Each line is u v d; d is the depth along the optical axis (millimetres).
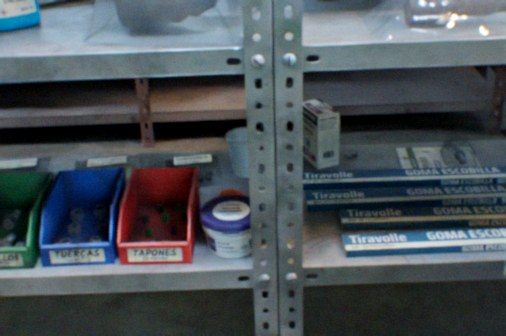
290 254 989
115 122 2223
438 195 1141
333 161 1272
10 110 2265
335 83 2382
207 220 1004
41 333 1465
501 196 1131
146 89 2170
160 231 1088
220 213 1023
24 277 1004
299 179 934
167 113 2211
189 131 2360
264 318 1041
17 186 1140
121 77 867
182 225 1101
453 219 1074
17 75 865
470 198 1131
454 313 1477
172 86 2410
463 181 1192
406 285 1568
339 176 1211
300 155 918
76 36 918
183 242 1000
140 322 1486
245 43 847
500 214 1082
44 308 1539
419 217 1082
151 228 1097
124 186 1133
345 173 1220
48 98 2349
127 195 1059
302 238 977
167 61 859
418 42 852
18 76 865
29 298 1573
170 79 2474
